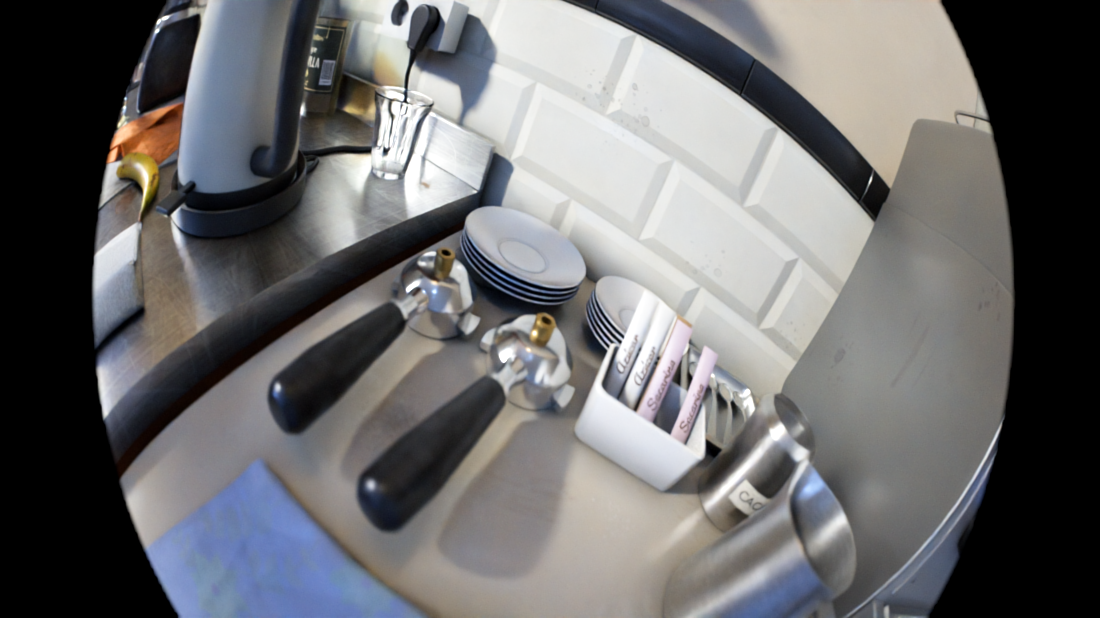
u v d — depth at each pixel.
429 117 0.473
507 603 0.161
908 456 0.133
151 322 0.115
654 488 0.266
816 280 0.377
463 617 0.145
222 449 0.131
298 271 0.232
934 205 0.164
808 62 0.295
